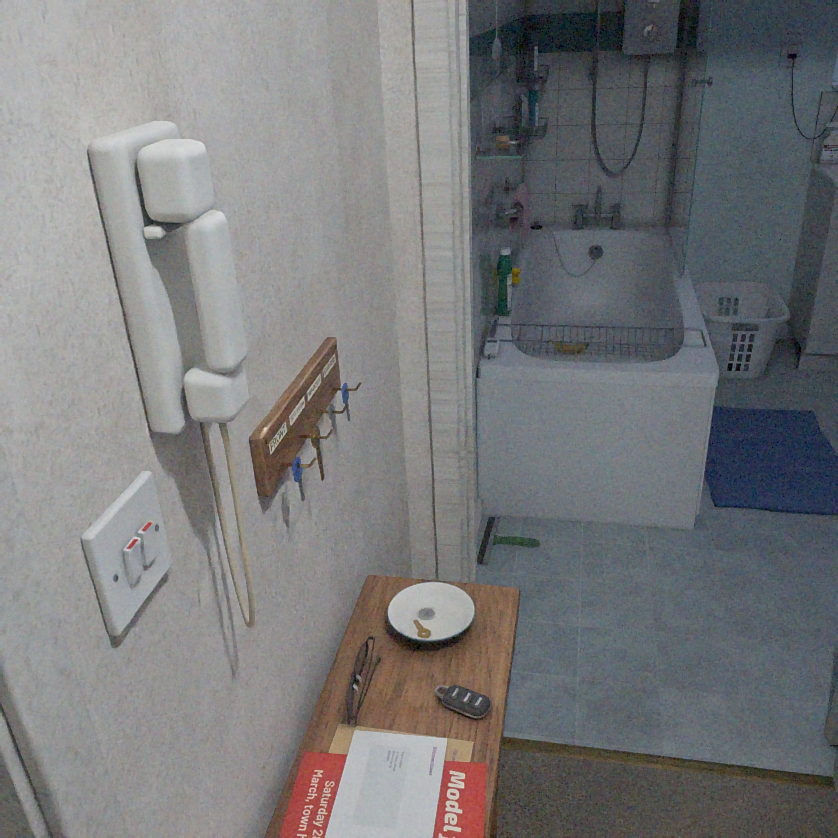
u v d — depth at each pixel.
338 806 0.871
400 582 1.205
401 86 1.238
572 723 1.962
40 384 0.489
